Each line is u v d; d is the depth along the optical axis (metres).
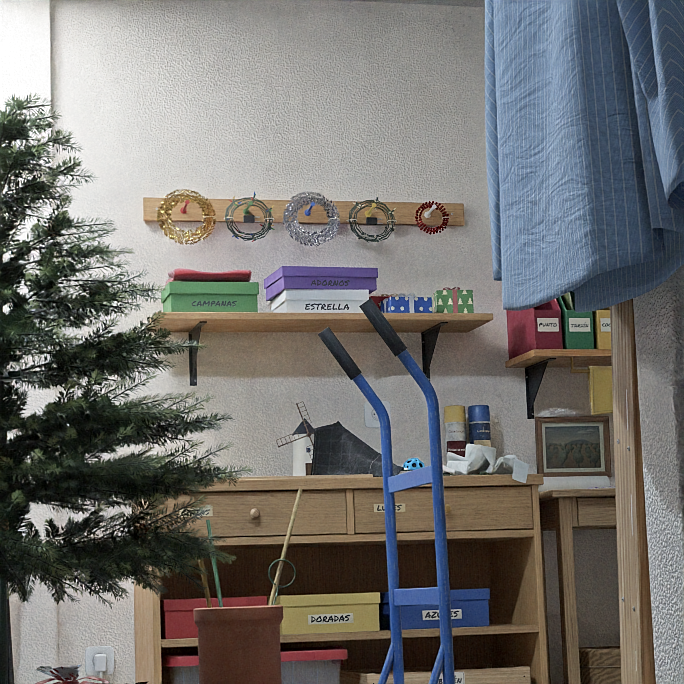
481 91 5.568
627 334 2.387
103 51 5.299
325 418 5.293
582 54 2.152
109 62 5.298
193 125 5.331
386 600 4.957
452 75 5.553
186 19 5.375
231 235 5.308
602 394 5.244
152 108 5.309
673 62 1.969
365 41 5.501
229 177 5.333
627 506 2.387
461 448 5.278
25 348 3.169
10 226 3.440
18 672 4.932
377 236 5.342
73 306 3.322
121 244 5.225
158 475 3.292
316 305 5.096
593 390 5.238
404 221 5.424
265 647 3.737
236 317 5.019
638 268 2.211
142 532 3.478
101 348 3.294
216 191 5.317
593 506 5.110
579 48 2.156
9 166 3.375
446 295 5.243
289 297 5.076
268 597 4.972
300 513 4.804
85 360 3.393
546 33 2.310
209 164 5.325
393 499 3.961
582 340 5.253
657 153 2.031
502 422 5.423
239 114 5.370
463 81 5.559
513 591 5.122
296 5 5.465
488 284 5.478
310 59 5.450
